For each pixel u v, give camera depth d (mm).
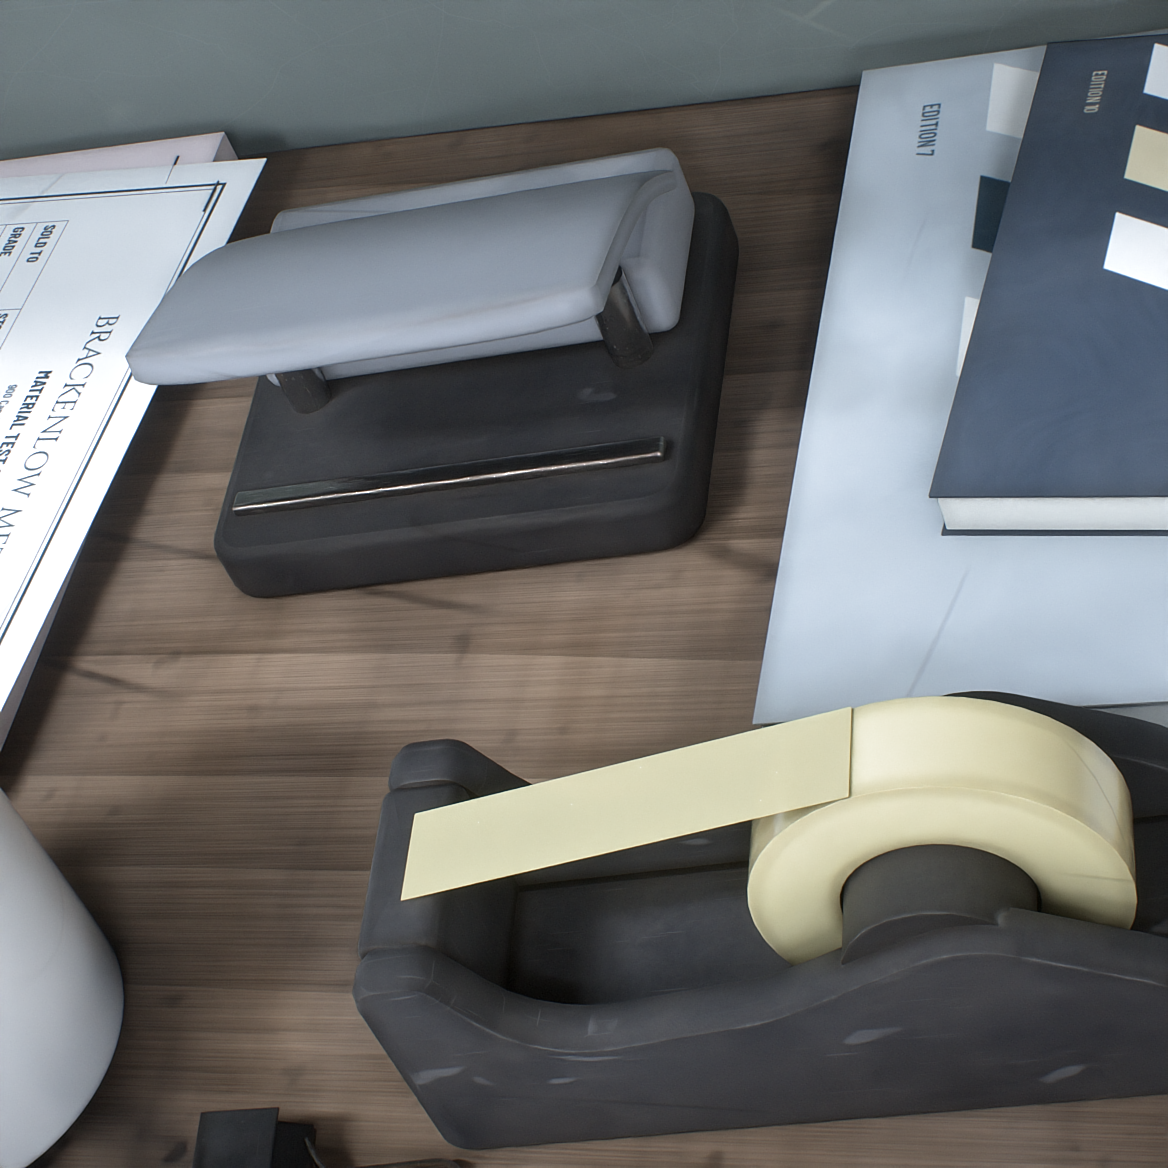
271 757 601
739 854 513
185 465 676
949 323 598
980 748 453
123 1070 556
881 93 657
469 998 481
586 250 571
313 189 736
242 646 627
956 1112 490
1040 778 453
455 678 599
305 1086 539
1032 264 584
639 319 618
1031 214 594
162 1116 545
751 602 587
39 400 695
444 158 726
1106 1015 459
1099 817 457
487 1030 483
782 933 484
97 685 634
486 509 608
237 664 624
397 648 611
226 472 669
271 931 568
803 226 663
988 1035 467
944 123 643
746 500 607
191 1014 560
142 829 599
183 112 766
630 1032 483
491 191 647
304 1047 545
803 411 620
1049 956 451
